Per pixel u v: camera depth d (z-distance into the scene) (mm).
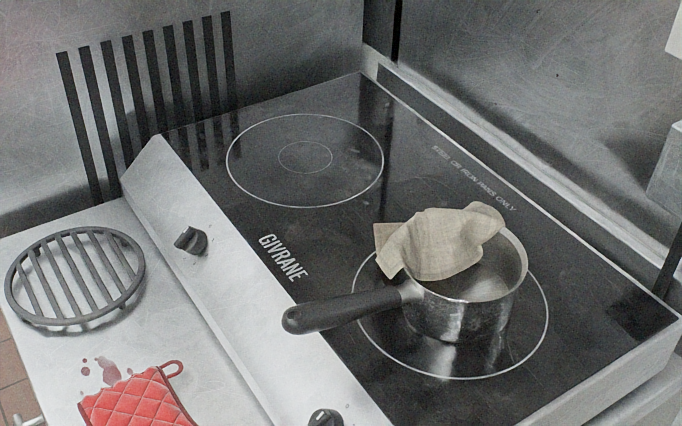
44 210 1076
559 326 789
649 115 830
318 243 880
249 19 1088
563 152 967
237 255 875
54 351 875
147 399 795
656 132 830
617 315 804
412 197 952
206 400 828
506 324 790
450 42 1088
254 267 853
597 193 940
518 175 1033
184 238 898
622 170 892
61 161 1045
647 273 891
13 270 953
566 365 749
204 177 973
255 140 1042
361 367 741
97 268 984
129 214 1070
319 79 1234
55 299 916
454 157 1023
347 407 718
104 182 1108
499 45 1000
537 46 940
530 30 941
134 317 919
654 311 810
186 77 1084
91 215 1066
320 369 753
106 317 918
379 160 1013
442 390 722
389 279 837
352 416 714
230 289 863
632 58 823
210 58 1087
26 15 902
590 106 900
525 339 774
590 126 911
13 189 1027
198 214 939
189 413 814
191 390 838
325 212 925
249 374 807
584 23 863
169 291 955
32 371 852
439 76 1139
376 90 1156
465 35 1053
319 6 1147
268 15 1103
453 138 1134
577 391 730
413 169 999
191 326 911
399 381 729
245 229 896
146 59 1030
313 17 1153
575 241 895
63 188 1073
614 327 790
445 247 802
